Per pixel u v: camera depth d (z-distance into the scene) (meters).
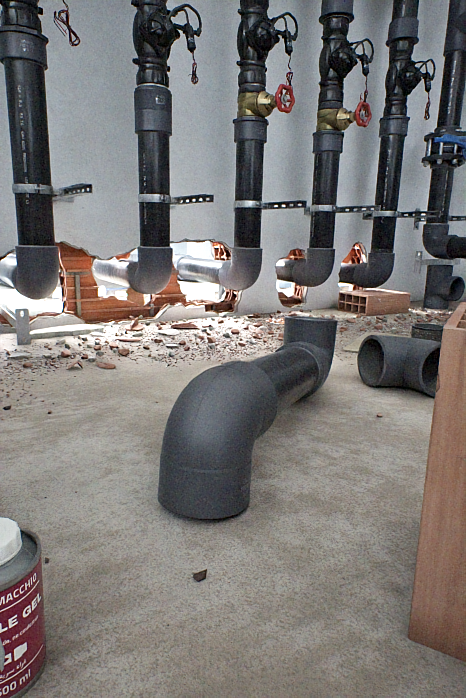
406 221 2.802
